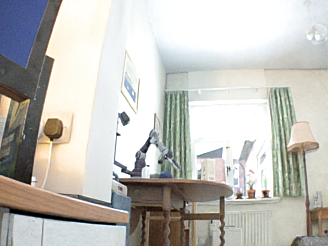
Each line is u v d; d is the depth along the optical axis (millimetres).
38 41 210
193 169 3664
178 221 2518
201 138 3684
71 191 648
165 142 3597
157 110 3378
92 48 797
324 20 2759
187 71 4045
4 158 349
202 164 1619
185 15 2938
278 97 3461
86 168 672
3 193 222
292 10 2698
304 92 3628
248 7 2745
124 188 1173
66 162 678
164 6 2816
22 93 192
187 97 3690
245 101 3780
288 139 3253
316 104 3535
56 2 231
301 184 3047
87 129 701
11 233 234
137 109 2402
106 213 473
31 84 200
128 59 2181
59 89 764
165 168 3365
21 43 195
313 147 2991
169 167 3461
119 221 538
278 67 3794
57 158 686
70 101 741
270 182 3317
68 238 343
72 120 718
